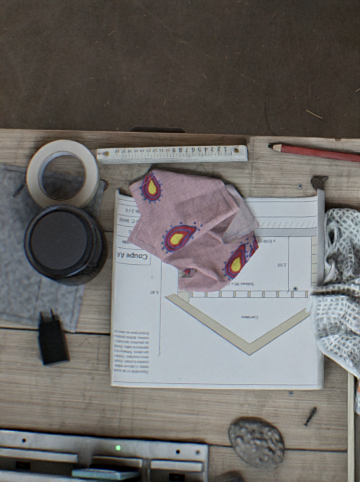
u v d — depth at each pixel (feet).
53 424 5.892
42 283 6.037
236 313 6.014
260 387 5.929
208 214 6.061
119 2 8.998
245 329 5.996
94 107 8.817
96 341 5.985
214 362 5.959
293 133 8.760
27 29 8.960
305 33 8.928
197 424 5.892
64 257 5.755
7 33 8.955
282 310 6.014
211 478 5.833
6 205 6.128
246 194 6.147
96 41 8.931
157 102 8.821
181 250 6.059
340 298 5.771
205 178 6.120
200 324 6.003
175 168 6.180
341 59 8.881
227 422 5.893
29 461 5.779
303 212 6.121
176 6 8.986
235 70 8.869
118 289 5.978
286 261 6.068
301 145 6.201
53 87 8.855
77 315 6.003
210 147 6.089
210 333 5.992
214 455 5.858
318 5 8.976
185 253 6.039
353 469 5.649
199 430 5.885
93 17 8.974
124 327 5.970
